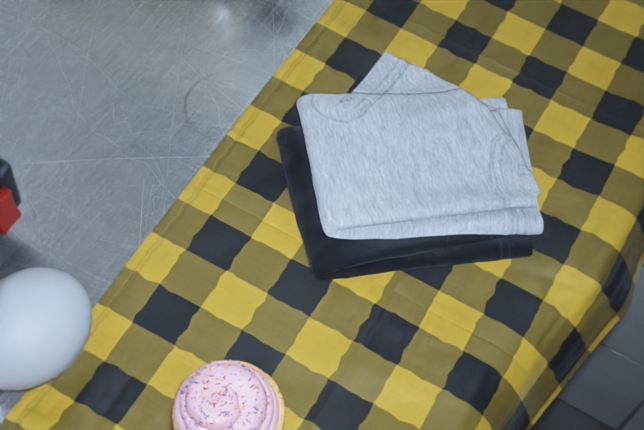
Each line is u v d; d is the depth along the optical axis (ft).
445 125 2.418
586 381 5.011
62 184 2.351
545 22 2.661
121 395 2.121
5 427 2.067
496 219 2.301
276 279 2.268
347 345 2.203
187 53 2.548
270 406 1.981
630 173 2.442
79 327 2.033
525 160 2.428
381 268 2.278
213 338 2.193
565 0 2.701
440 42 2.606
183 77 2.513
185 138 2.430
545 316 2.276
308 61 2.552
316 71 2.539
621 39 2.651
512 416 2.259
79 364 2.147
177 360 2.164
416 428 2.125
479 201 2.295
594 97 2.553
